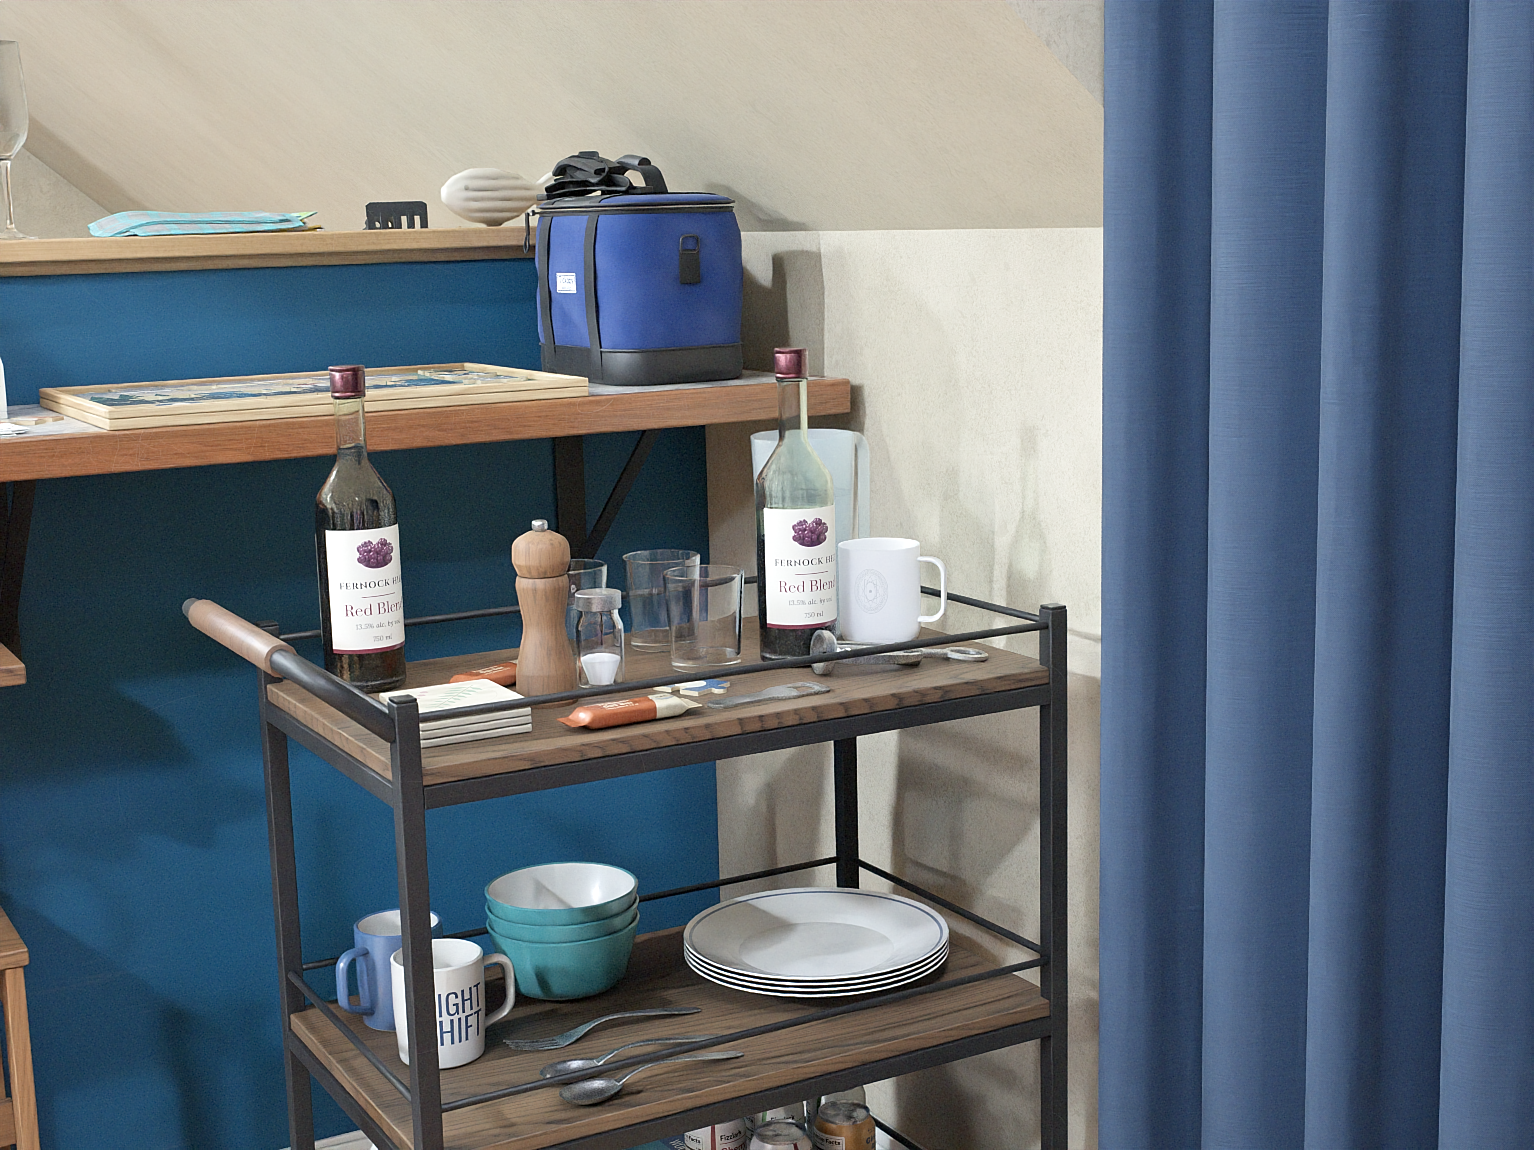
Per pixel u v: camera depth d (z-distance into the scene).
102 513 2.343
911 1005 1.989
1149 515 1.686
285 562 2.456
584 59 2.353
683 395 2.242
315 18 2.801
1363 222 1.429
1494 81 1.316
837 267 2.382
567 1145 1.746
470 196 2.526
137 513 2.363
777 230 2.488
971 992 2.018
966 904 2.292
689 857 2.790
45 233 5.186
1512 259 1.329
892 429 2.317
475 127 2.821
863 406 2.366
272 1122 2.548
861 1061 1.891
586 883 2.107
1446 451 1.496
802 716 1.806
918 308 2.245
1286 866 1.627
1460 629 1.389
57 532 2.322
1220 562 1.592
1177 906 1.765
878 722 1.842
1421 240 1.460
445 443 2.115
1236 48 1.519
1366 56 1.410
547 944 1.973
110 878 2.406
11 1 3.769
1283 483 1.571
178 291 2.350
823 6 1.884
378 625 1.890
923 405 2.258
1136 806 1.728
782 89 2.105
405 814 1.631
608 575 2.670
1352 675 1.486
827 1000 2.008
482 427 2.132
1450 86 1.447
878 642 2.000
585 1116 1.762
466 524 2.563
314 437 2.046
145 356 2.342
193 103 3.655
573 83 2.444
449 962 1.926
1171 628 1.716
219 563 2.417
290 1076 2.020
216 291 2.371
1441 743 1.537
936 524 2.261
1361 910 1.521
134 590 2.373
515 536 2.598
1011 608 1.995
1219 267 1.557
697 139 2.372
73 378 2.307
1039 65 1.748
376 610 1.887
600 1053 1.895
